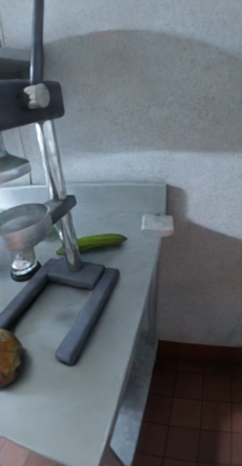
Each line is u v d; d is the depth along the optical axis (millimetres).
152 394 1056
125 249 615
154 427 908
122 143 713
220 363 1153
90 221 772
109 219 772
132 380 946
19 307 432
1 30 581
